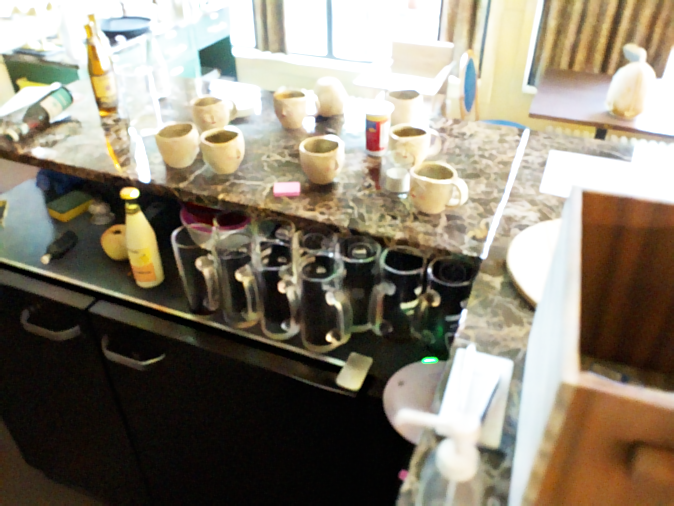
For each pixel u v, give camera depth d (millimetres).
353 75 3693
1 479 1961
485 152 1358
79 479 1777
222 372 1144
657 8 2928
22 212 1504
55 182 1564
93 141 1411
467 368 784
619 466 468
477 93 3221
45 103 1463
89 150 1370
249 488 1375
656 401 422
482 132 1450
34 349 1406
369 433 1075
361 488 1277
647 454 434
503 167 1297
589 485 492
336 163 1189
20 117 1532
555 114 2637
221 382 1166
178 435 1365
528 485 519
